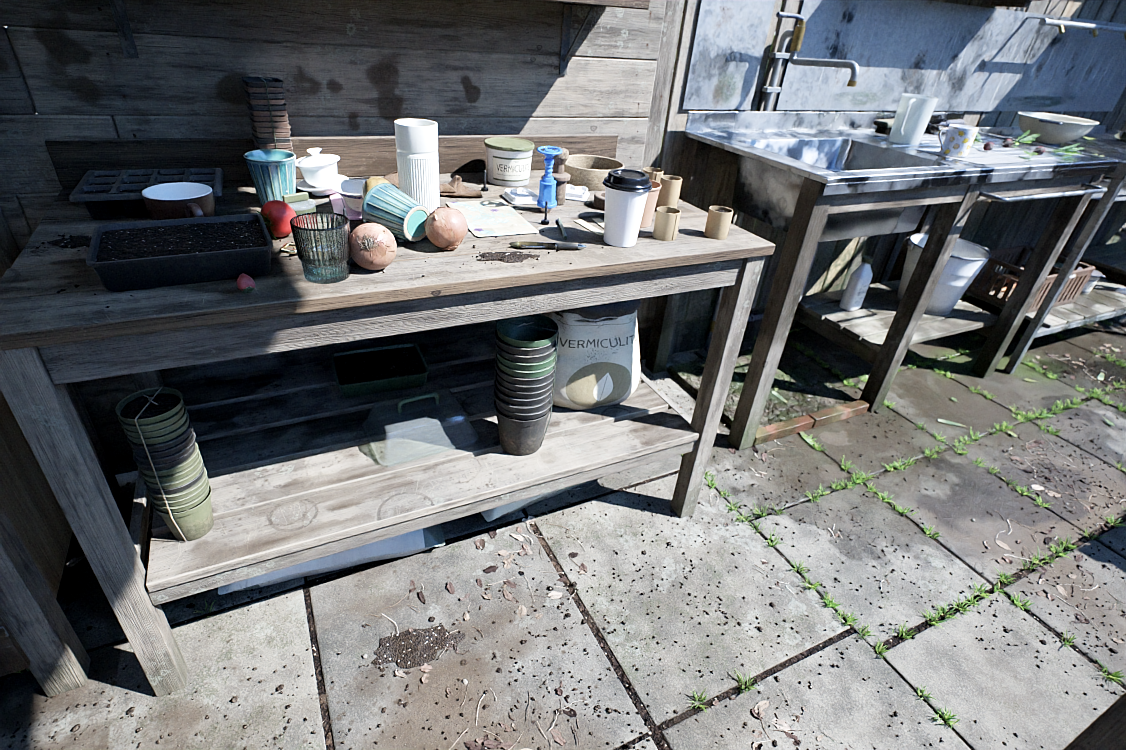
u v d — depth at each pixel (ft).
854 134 6.913
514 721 3.794
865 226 5.625
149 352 2.721
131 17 3.765
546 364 4.071
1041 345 9.171
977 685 4.254
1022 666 4.413
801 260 5.220
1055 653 4.531
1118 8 8.482
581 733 3.763
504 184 4.819
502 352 4.021
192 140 4.141
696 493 5.329
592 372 4.822
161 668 3.647
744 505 5.621
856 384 7.693
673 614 4.559
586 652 4.236
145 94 3.987
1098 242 11.937
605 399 4.996
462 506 4.136
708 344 8.129
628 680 4.101
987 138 7.483
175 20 3.863
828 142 6.535
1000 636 4.620
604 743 3.722
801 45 6.407
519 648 4.216
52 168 3.973
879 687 4.184
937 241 6.126
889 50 6.984
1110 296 9.225
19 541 3.294
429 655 4.113
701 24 5.776
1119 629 4.766
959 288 7.597
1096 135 9.349
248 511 3.886
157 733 3.584
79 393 4.666
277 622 4.258
